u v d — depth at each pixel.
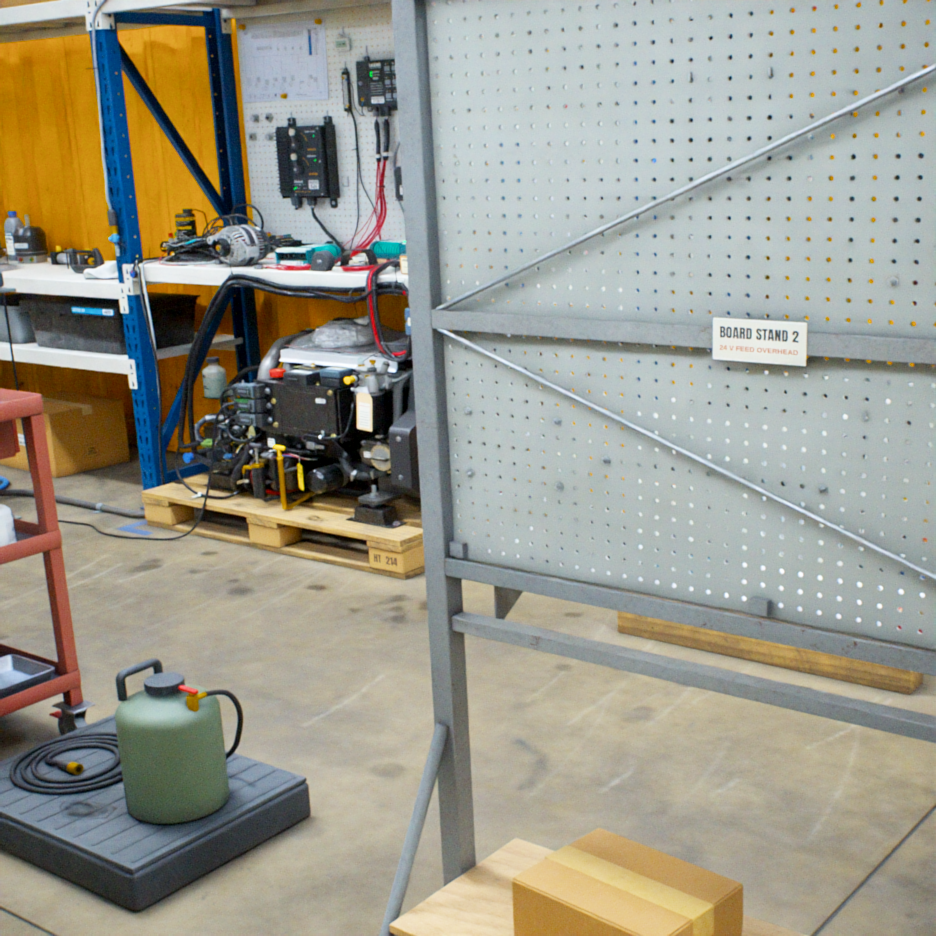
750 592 1.801
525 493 1.984
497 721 3.281
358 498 4.467
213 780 2.675
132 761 2.632
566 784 2.957
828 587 1.731
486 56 1.833
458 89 1.874
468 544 2.075
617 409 1.852
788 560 1.756
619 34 1.709
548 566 1.993
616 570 1.922
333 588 4.276
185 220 5.382
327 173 5.029
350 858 2.691
